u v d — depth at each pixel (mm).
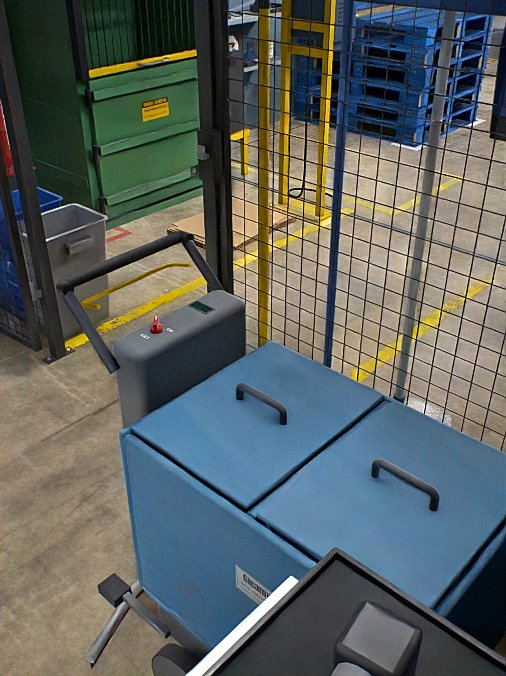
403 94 5335
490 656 775
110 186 4056
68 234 2910
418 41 5080
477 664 775
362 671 672
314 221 4224
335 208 1714
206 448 1329
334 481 1253
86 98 3712
